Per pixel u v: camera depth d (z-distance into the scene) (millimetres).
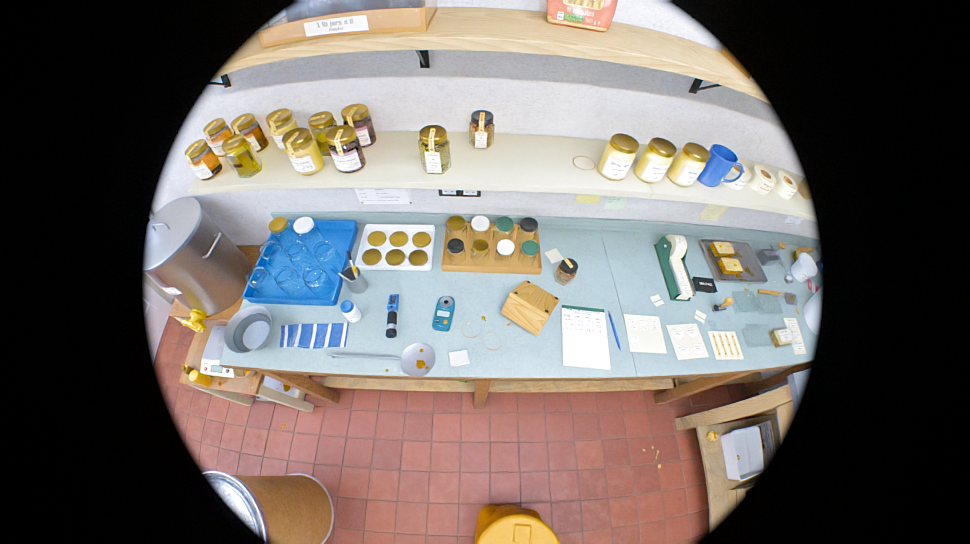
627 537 1318
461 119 816
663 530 1325
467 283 1039
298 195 1049
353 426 1573
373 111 789
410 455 1513
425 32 463
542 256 1114
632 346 934
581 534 1334
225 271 1040
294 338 893
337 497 1380
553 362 901
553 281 1057
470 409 1652
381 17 438
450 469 1486
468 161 770
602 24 496
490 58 674
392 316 929
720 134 812
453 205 1105
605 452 1548
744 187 786
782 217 1102
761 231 1171
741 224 1159
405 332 934
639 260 1123
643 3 537
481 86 735
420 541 1300
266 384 1655
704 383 1299
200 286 963
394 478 1449
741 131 792
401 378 875
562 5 480
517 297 910
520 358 904
